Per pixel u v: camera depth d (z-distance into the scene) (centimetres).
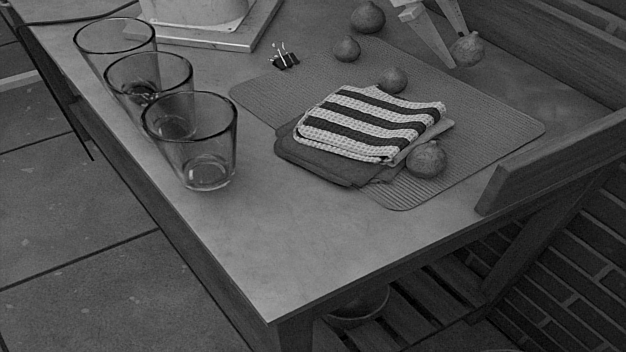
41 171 174.0
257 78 76.0
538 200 73.5
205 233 57.5
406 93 73.7
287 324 58.8
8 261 150.2
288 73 76.8
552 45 73.7
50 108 195.6
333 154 63.2
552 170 57.7
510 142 67.0
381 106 66.6
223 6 79.6
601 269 94.7
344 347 113.5
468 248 127.5
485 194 56.2
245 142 67.3
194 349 132.7
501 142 67.0
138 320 138.0
